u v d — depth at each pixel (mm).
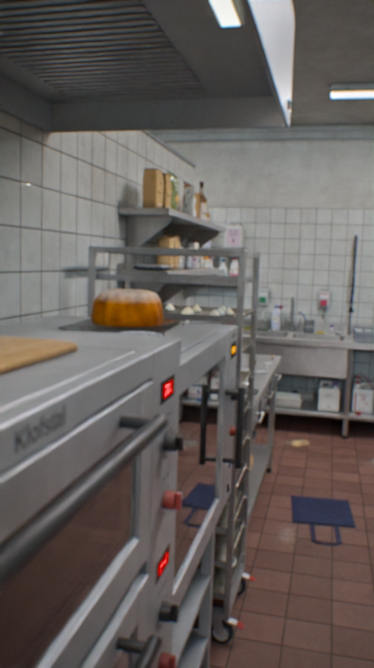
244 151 5878
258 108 1931
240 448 1844
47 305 2192
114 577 811
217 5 1209
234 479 2267
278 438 5256
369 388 5379
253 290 2603
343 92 4338
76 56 1570
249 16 1053
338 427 5669
